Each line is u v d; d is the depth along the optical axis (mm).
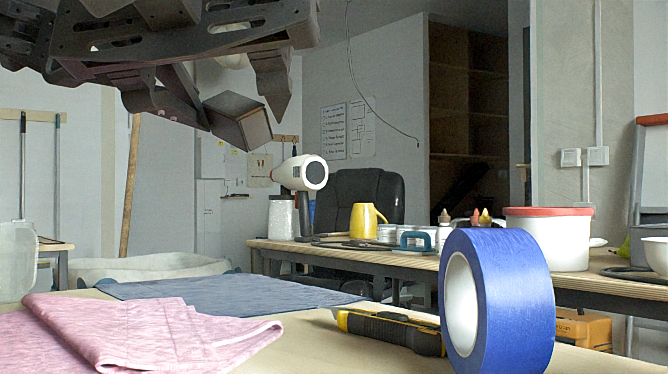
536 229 985
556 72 2806
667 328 2206
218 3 333
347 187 3263
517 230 472
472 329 506
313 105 6487
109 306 718
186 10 316
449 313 512
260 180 6291
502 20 5397
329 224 3266
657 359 2426
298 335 630
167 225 5775
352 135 5911
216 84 6026
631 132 2516
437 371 497
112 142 4220
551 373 492
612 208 2580
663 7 2419
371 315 628
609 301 901
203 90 5946
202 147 5805
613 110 2581
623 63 2548
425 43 5131
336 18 5298
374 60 5643
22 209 3833
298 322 697
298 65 6660
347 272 3213
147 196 5671
